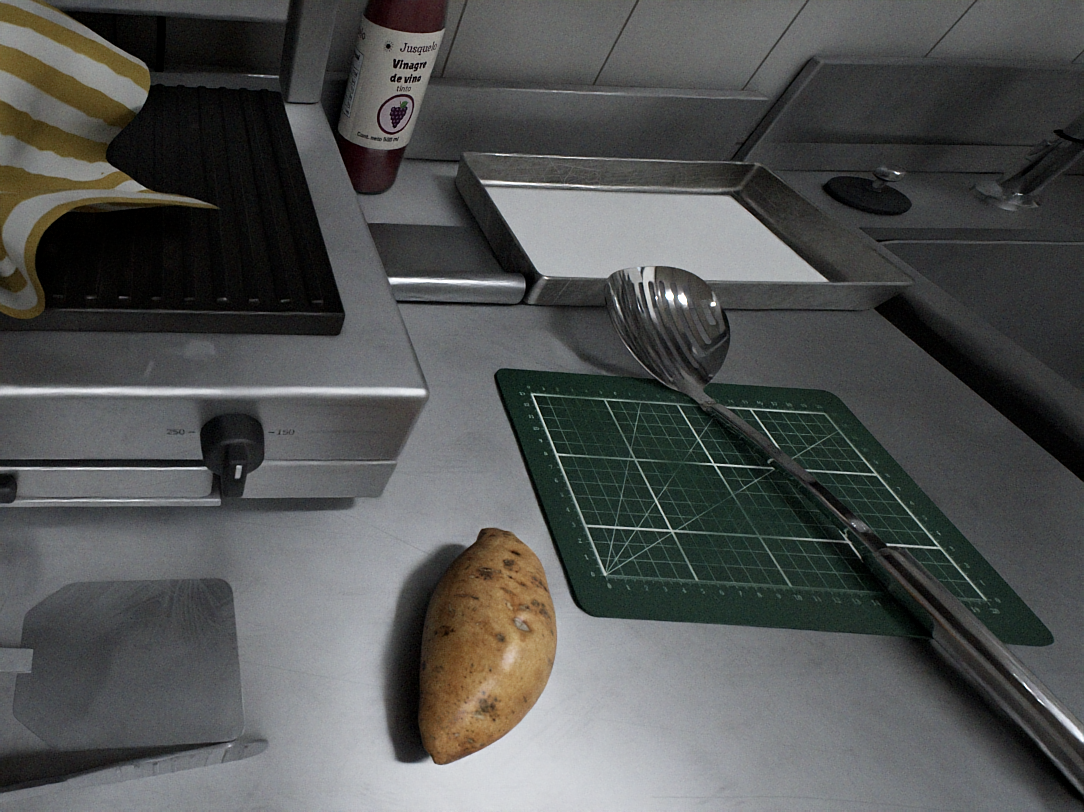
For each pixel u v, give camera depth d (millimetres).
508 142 588
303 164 373
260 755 253
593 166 565
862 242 492
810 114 587
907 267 526
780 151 615
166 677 270
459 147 590
